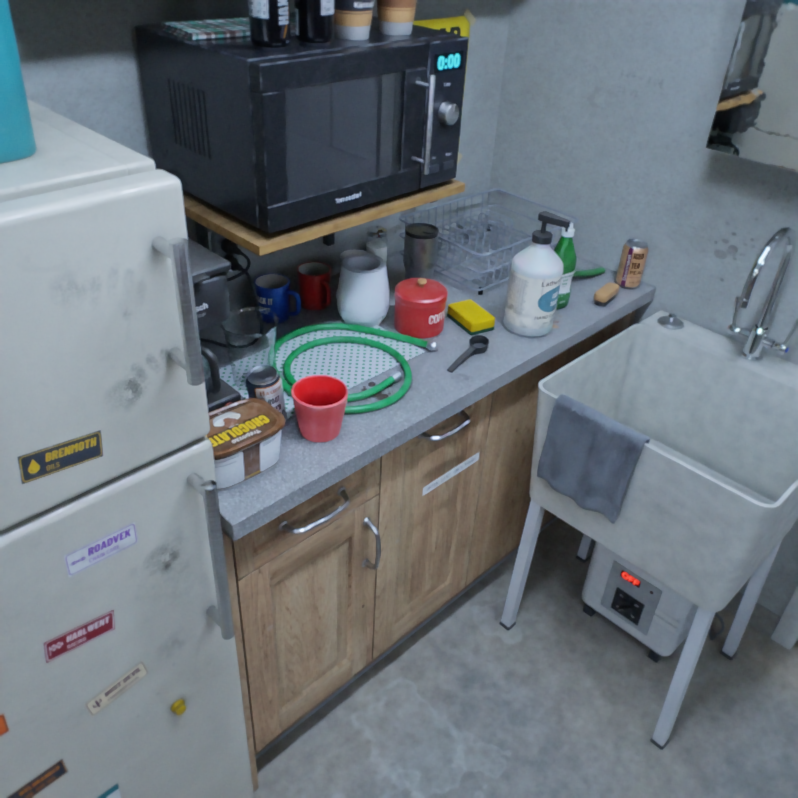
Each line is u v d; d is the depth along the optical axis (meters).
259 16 1.185
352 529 1.581
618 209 2.060
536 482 1.853
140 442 1.028
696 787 1.840
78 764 1.230
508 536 2.198
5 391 0.857
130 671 1.220
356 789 1.798
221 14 1.489
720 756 1.909
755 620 2.236
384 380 1.583
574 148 2.087
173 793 1.468
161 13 1.406
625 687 2.062
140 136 1.482
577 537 2.531
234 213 1.353
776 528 1.591
